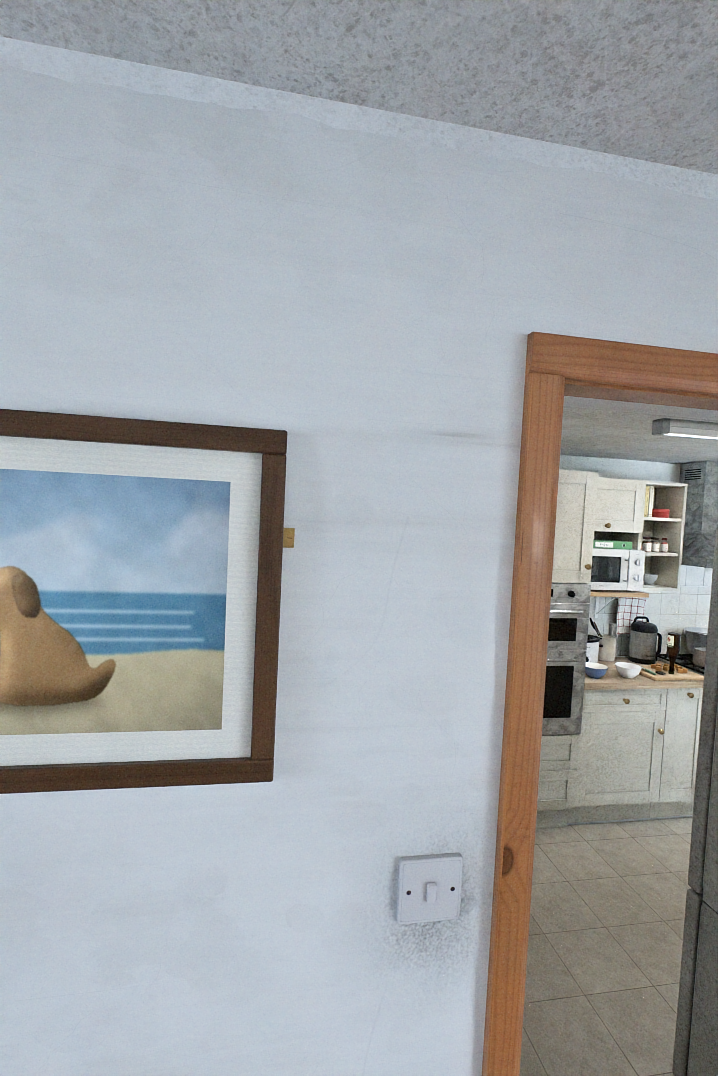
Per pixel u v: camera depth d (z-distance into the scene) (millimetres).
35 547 581
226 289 611
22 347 577
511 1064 719
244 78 595
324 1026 684
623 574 3319
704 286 723
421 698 683
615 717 3168
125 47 562
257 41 547
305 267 626
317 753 662
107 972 630
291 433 634
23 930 611
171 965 644
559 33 522
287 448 634
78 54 570
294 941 670
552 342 671
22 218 570
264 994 667
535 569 684
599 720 3149
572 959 2226
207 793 640
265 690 626
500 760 708
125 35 547
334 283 633
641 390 715
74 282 582
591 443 3086
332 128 623
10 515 574
